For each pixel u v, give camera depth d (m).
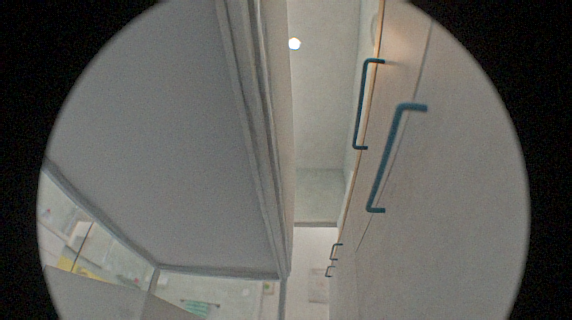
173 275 2.590
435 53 0.153
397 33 0.220
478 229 0.128
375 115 0.373
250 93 0.298
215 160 0.459
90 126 0.366
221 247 0.826
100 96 0.310
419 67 0.189
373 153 0.405
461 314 0.137
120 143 0.414
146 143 0.418
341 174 3.344
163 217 0.674
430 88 0.177
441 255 0.179
